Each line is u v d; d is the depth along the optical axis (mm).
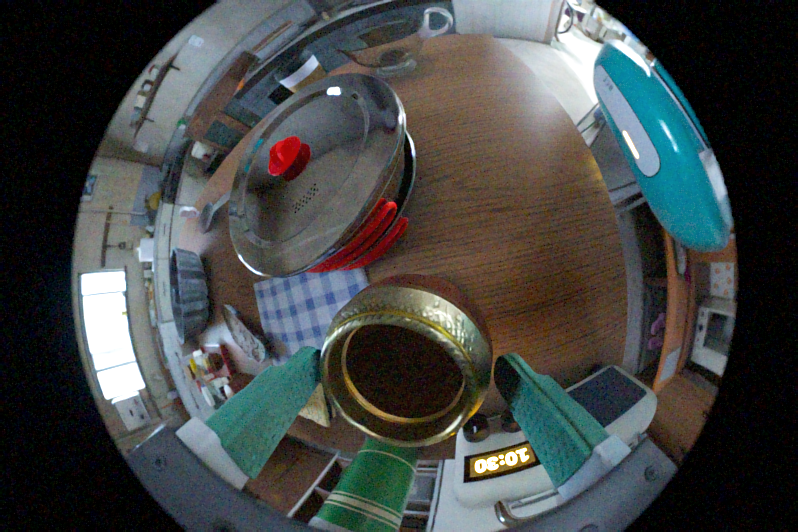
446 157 179
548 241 158
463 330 73
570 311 154
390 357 158
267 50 318
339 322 84
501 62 141
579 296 151
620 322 132
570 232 150
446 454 195
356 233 125
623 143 88
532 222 162
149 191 566
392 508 89
